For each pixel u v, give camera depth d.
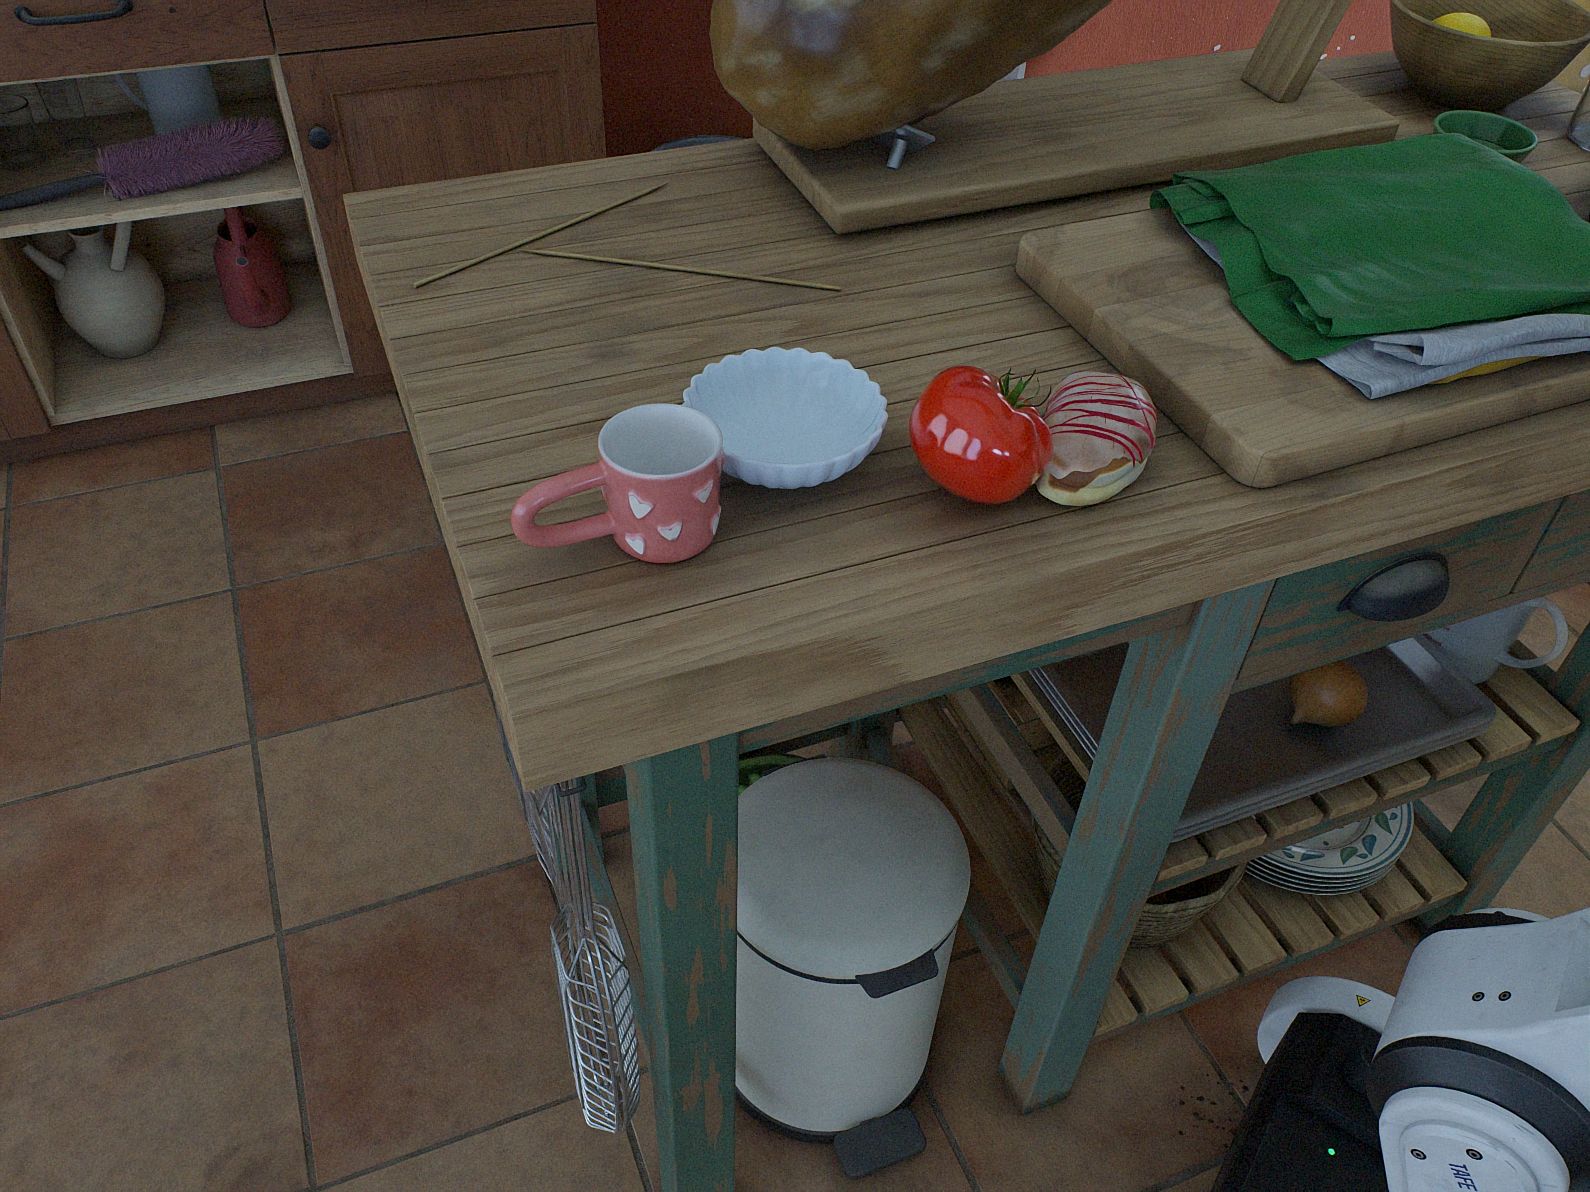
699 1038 1.005
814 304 0.941
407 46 1.951
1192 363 0.851
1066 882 1.177
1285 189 0.964
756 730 0.787
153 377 2.227
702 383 0.795
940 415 0.729
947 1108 1.425
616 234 1.006
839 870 1.188
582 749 0.677
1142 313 0.895
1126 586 0.772
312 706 1.814
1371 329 0.847
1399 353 0.827
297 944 1.541
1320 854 1.458
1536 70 1.186
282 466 2.205
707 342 0.898
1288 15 1.159
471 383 0.850
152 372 2.238
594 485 0.694
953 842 1.237
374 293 0.929
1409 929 1.617
